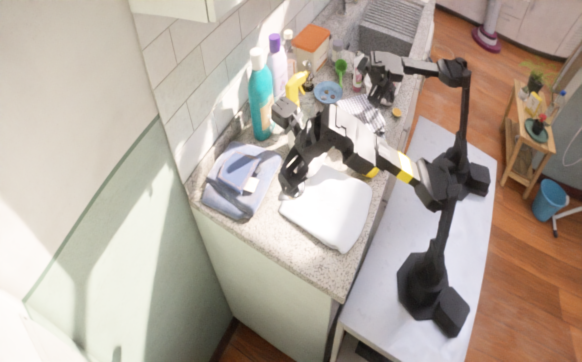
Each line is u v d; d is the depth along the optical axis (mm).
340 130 559
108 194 727
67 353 546
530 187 1870
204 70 936
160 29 728
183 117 911
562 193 1730
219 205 997
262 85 1031
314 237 927
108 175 714
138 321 947
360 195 966
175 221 1021
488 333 1479
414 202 1157
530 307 1503
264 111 1088
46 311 584
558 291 1529
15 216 479
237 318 1622
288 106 644
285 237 935
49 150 527
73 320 672
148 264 941
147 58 720
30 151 483
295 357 1446
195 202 1031
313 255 895
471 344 1469
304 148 598
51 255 579
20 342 402
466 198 1140
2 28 394
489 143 2315
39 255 546
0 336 373
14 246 488
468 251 1011
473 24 3550
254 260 1006
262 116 1094
